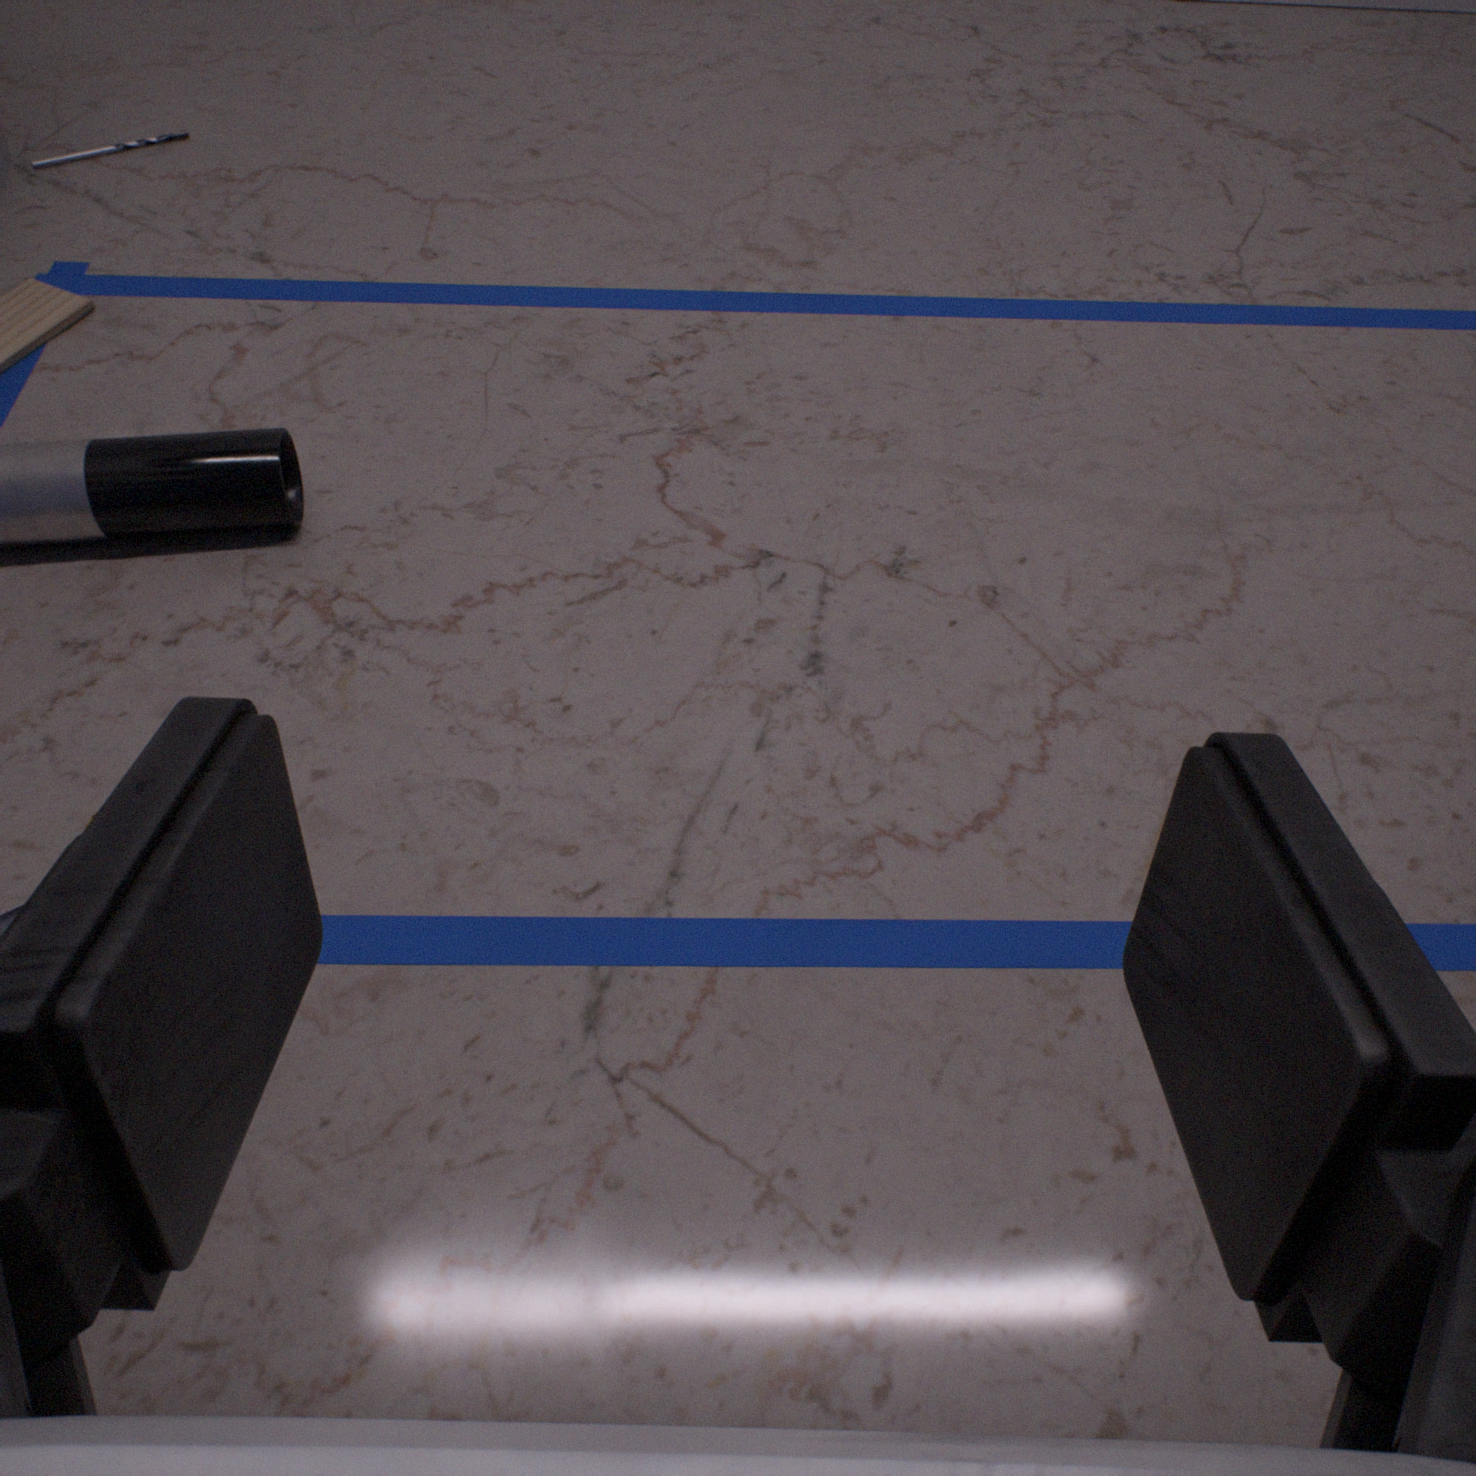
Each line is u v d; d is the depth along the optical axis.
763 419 0.389
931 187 0.484
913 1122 0.251
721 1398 0.218
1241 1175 0.093
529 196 0.465
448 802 0.293
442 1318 0.224
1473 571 0.362
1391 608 0.350
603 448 0.376
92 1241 0.081
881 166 0.492
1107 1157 0.248
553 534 0.352
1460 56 0.585
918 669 0.327
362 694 0.312
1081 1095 0.256
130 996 0.081
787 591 0.342
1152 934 0.113
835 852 0.290
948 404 0.398
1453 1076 0.073
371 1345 0.220
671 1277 0.230
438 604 0.333
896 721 0.316
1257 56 0.573
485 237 0.446
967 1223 0.239
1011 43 0.569
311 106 0.499
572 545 0.349
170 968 0.087
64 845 0.281
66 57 0.515
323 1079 0.250
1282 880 0.090
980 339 0.422
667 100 0.518
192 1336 0.220
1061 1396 0.221
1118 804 0.303
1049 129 0.519
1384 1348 0.079
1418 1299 0.075
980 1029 0.264
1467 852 0.299
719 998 0.265
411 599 0.333
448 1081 0.251
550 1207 0.237
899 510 0.366
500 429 0.379
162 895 0.085
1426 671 0.336
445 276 0.429
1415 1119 0.076
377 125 0.492
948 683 0.324
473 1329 0.223
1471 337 0.438
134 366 0.390
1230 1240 0.094
